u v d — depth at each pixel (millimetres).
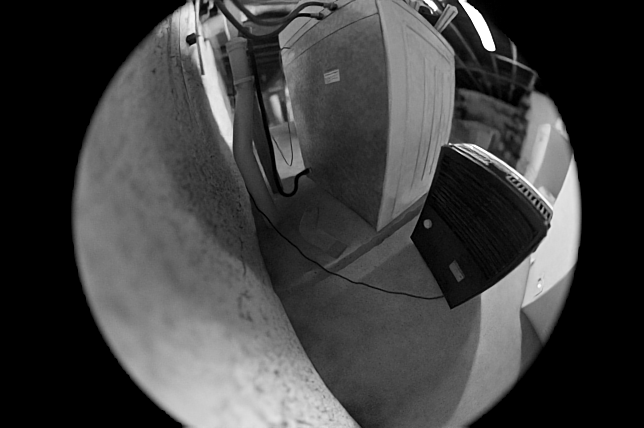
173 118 177
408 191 593
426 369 244
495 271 195
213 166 433
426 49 202
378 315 447
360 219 727
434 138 502
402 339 360
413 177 549
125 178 55
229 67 1450
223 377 71
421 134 420
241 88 474
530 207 97
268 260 612
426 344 317
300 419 80
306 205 867
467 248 310
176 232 146
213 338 111
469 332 276
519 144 1074
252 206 945
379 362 316
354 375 295
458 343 266
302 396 141
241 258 376
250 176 545
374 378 273
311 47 325
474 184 253
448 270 392
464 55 806
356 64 271
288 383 154
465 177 279
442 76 309
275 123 5637
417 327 376
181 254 138
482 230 257
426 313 405
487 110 2577
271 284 522
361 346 373
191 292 126
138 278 52
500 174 174
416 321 394
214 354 89
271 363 177
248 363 131
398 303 465
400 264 586
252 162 523
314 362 345
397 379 250
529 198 110
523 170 697
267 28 685
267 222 731
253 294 310
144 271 64
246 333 189
